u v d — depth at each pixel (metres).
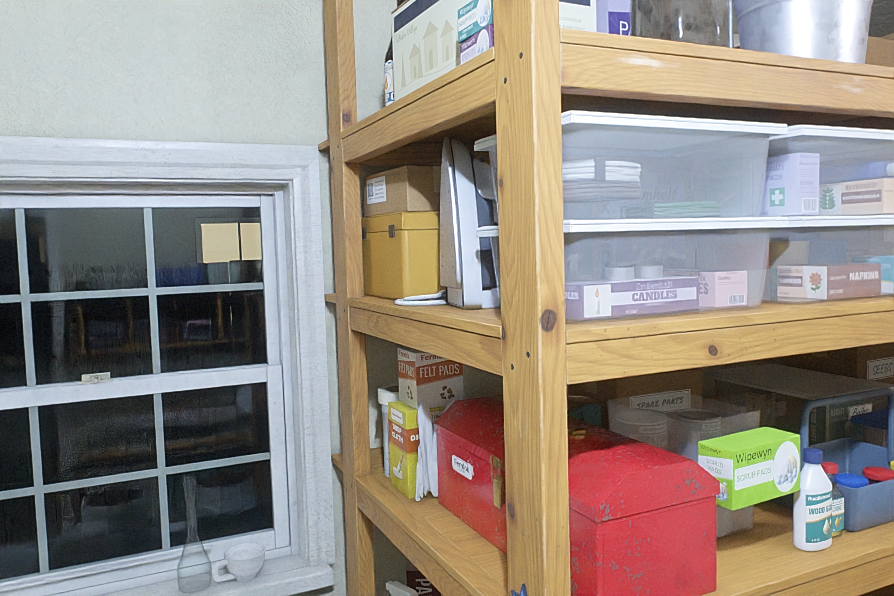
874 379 1.974
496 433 1.150
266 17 1.566
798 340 0.983
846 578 1.050
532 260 0.807
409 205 1.316
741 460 0.989
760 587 0.972
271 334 1.704
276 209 1.666
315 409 1.641
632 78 0.844
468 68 0.923
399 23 1.294
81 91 1.422
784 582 0.991
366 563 1.516
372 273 1.485
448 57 1.132
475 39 0.964
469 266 1.111
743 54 0.913
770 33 1.141
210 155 1.512
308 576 1.615
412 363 1.359
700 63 0.886
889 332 1.065
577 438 1.050
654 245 1.471
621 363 0.856
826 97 0.984
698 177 2.109
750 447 0.997
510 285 0.855
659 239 1.473
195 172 1.506
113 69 1.444
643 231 1.175
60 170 1.401
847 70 0.996
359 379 1.490
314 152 1.603
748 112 1.288
